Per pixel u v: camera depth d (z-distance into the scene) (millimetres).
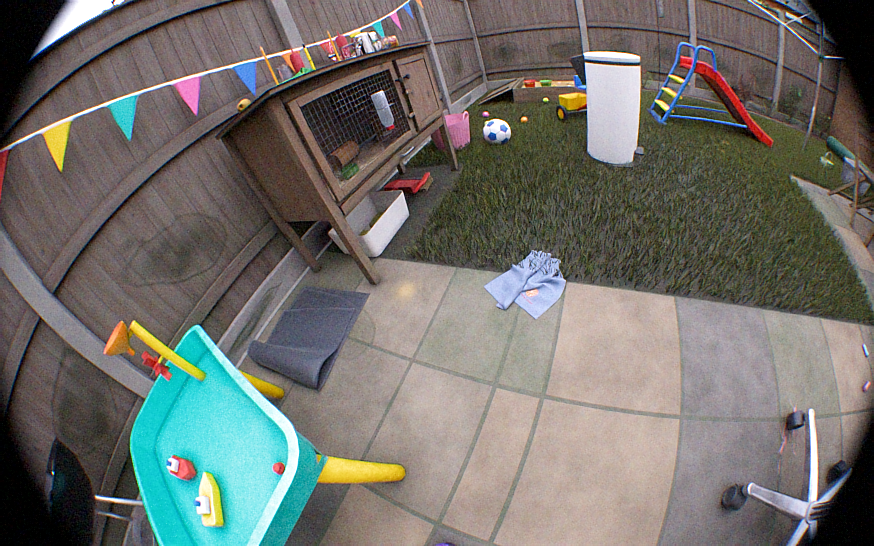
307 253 1332
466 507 526
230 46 747
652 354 641
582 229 1068
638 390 591
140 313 658
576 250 1019
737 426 365
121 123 408
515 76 3447
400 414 765
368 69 888
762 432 298
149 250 686
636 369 634
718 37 1318
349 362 952
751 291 584
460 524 494
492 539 446
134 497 404
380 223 1304
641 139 1540
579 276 930
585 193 1257
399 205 1424
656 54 2129
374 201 1595
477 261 1134
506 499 516
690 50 1746
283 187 962
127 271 598
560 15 2391
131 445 329
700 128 1494
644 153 1400
